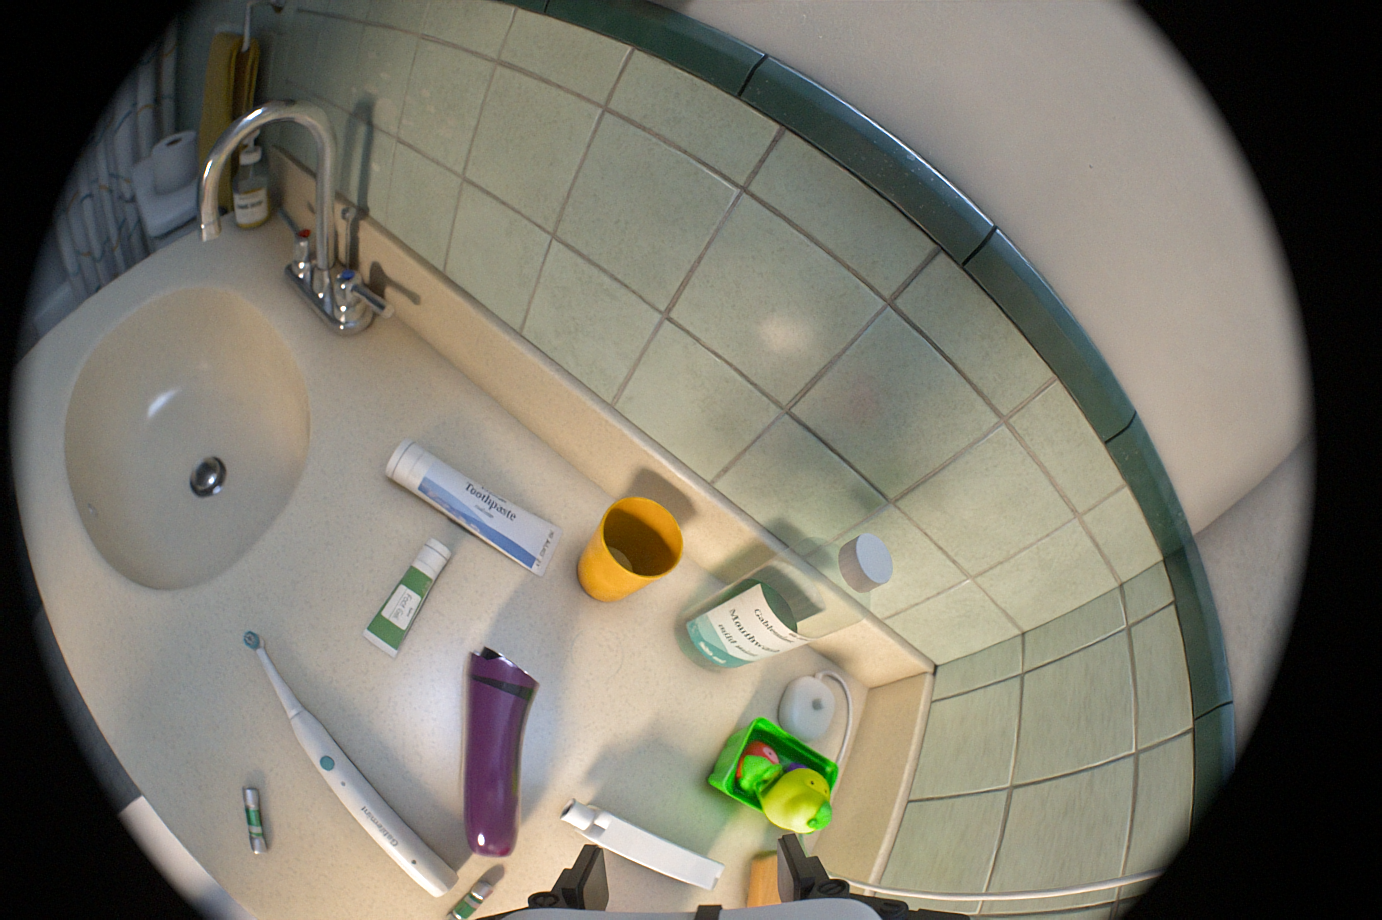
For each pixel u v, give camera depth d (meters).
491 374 0.447
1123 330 0.178
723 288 0.297
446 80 0.275
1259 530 0.120
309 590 0.289
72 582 0.144
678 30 0.194
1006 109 0.152
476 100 0.279
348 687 0.266
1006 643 0.339
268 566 0.279
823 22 0.169
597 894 0.117
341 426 0.375
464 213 0.355
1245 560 0.126
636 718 0.354
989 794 0.234
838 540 0.377
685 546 0.461
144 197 0.402
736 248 0.275
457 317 0.422
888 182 0.204
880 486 0.327
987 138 0.168
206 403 0.419
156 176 0.392
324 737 0.223
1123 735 0.161
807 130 0.207
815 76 0.194
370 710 0.265
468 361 0.454
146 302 0.301
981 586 0.328
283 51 0.302
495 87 0.266
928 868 0.220
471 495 0.381
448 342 0.452
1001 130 0.161
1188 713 0.117
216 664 0.214
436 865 0.202
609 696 0.356
